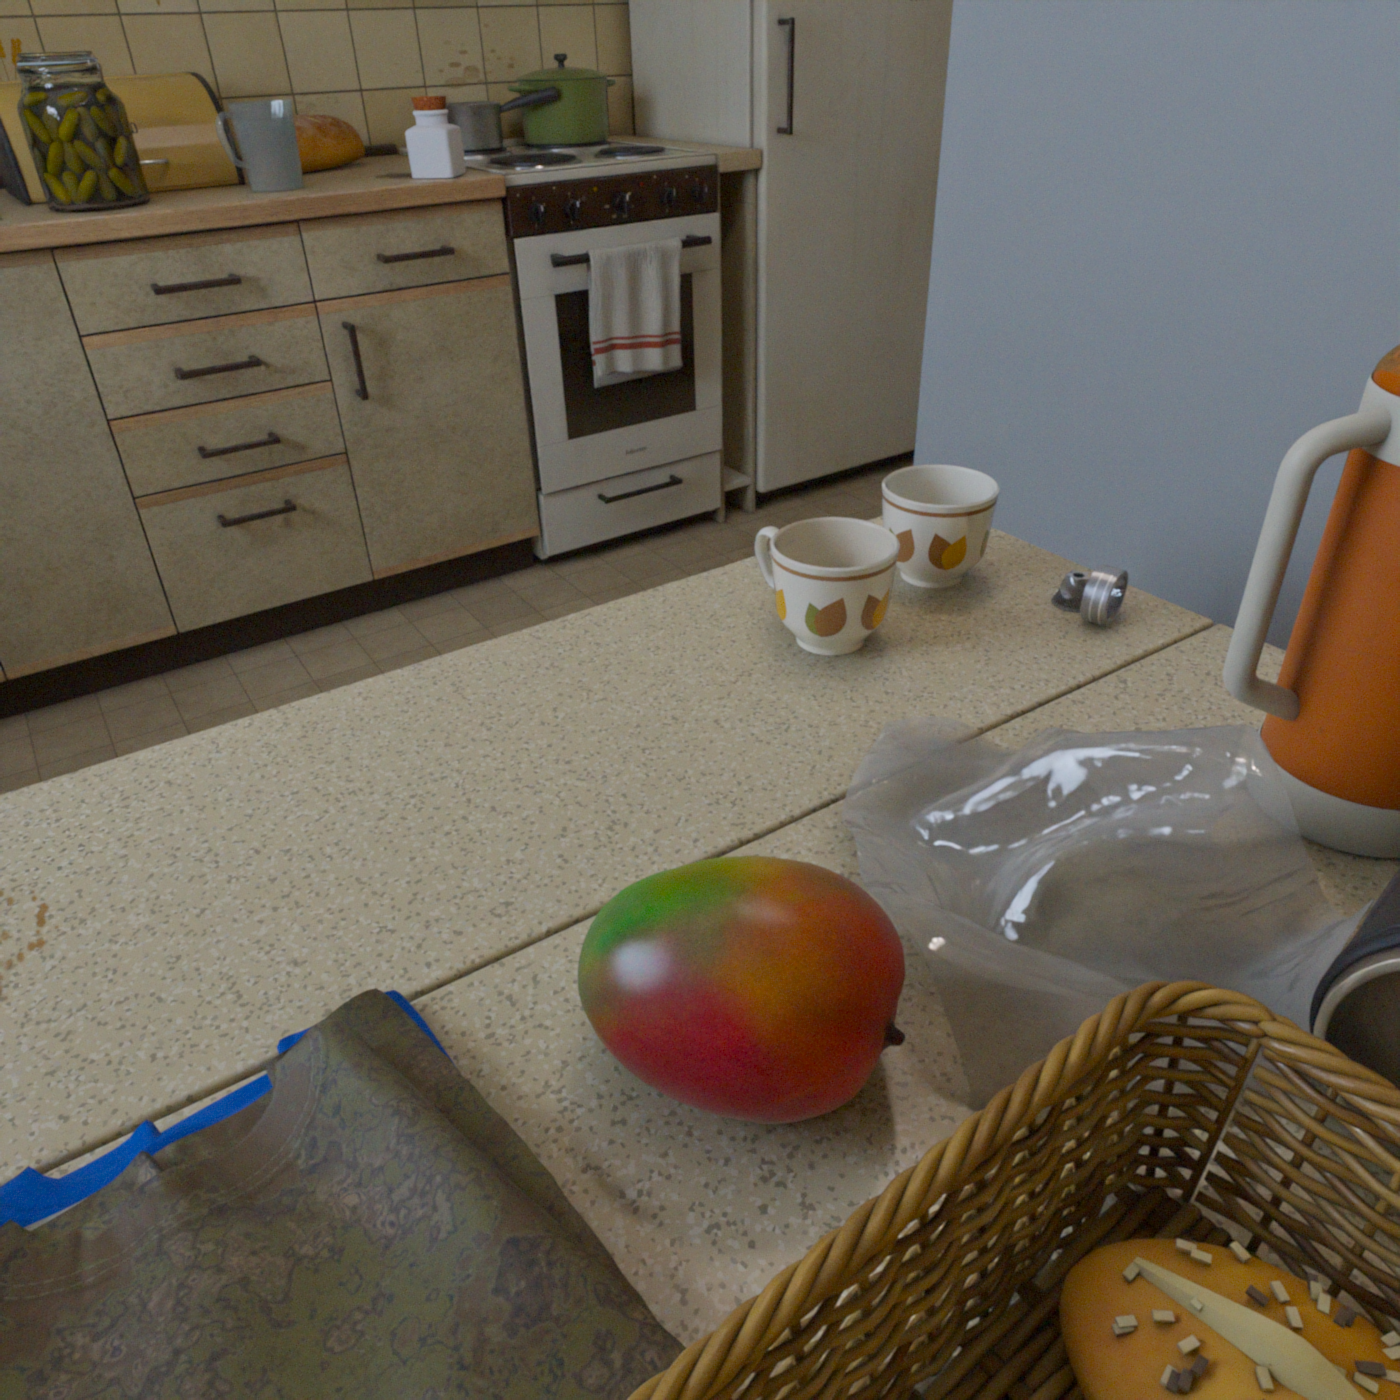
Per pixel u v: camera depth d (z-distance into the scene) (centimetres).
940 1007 43.3
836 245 254.2
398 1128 35.4
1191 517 101.5
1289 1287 28.6
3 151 185.5
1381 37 75.9
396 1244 33.1
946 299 125.0
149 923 48.8
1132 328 102.0
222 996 44.9
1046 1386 30.5
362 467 215.7
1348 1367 26.4
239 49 221.1
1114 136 98.2
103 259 176.0
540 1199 34.3
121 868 52.1
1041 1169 31.7
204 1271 32.3
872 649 68.1
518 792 56.4
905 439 295.8
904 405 289.9
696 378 248.4
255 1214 34.5
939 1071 40.6
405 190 195.3
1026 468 120.2
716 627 71.2
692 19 238.6
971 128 114.3
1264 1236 33.3
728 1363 24.3
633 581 247.1
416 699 64.6
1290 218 85.3
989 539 81.9
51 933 48.4
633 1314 30.6
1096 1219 34.8
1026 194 109.7
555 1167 37.7
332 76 232.5
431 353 213.3
